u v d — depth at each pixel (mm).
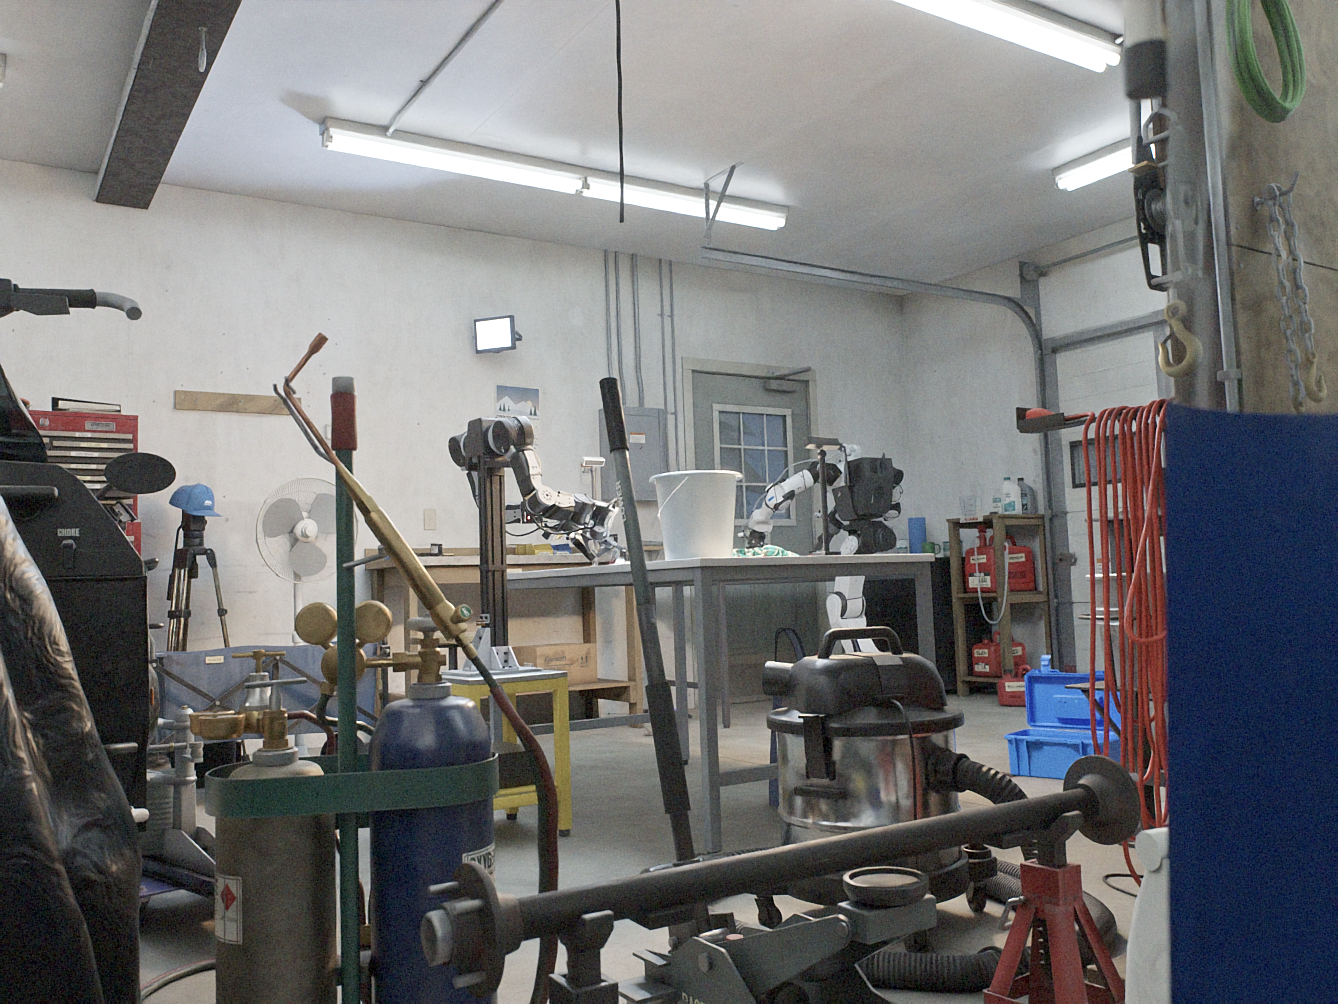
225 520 5295
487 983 1120
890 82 4500
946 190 5768
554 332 6341
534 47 4107
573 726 4216
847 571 3208
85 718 1201
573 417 6357
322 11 3801
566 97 4530
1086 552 6465
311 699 4024
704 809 2901
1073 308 6628
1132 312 6291
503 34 4004
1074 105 4781
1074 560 6514
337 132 4672
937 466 7539
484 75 4313
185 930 2410
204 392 5277
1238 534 521
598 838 3179
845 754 2162
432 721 1498
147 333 5184
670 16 3921
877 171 5468
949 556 7105
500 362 6142
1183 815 491
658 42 4104
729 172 5320
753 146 5103
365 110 4581
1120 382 6291
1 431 2070
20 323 4907
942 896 2146
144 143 4487
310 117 4627
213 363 5330
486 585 3325
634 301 6622
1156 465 1844
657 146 5063
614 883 1245
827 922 1447
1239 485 523
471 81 4359
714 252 5520
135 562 1966
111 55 4046
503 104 4573
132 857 1217
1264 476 528
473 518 5973
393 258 5864
